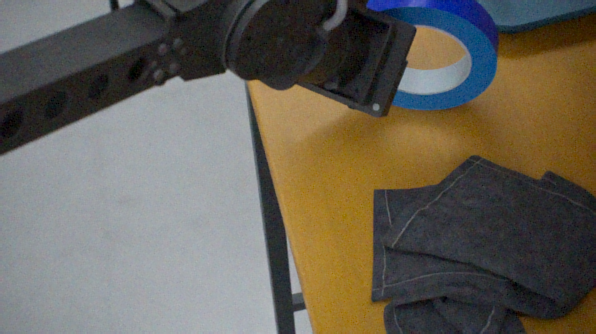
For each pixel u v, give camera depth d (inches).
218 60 23.86
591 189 32.17
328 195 32.49
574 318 29.76
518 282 29.21
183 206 74.91
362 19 30.12
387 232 30.16
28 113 19.89
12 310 70.80
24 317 70.46
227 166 76.69
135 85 22.07
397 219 30.01
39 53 20.54
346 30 27.88
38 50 20.61
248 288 70.98
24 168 77.41
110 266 72.41
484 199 30.81
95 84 22.14
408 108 34.20
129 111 79.96
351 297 30.47
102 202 75.41
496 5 36.39
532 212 30.87
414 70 33.99
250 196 75.14
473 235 29.58
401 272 30.19
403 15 30.77
